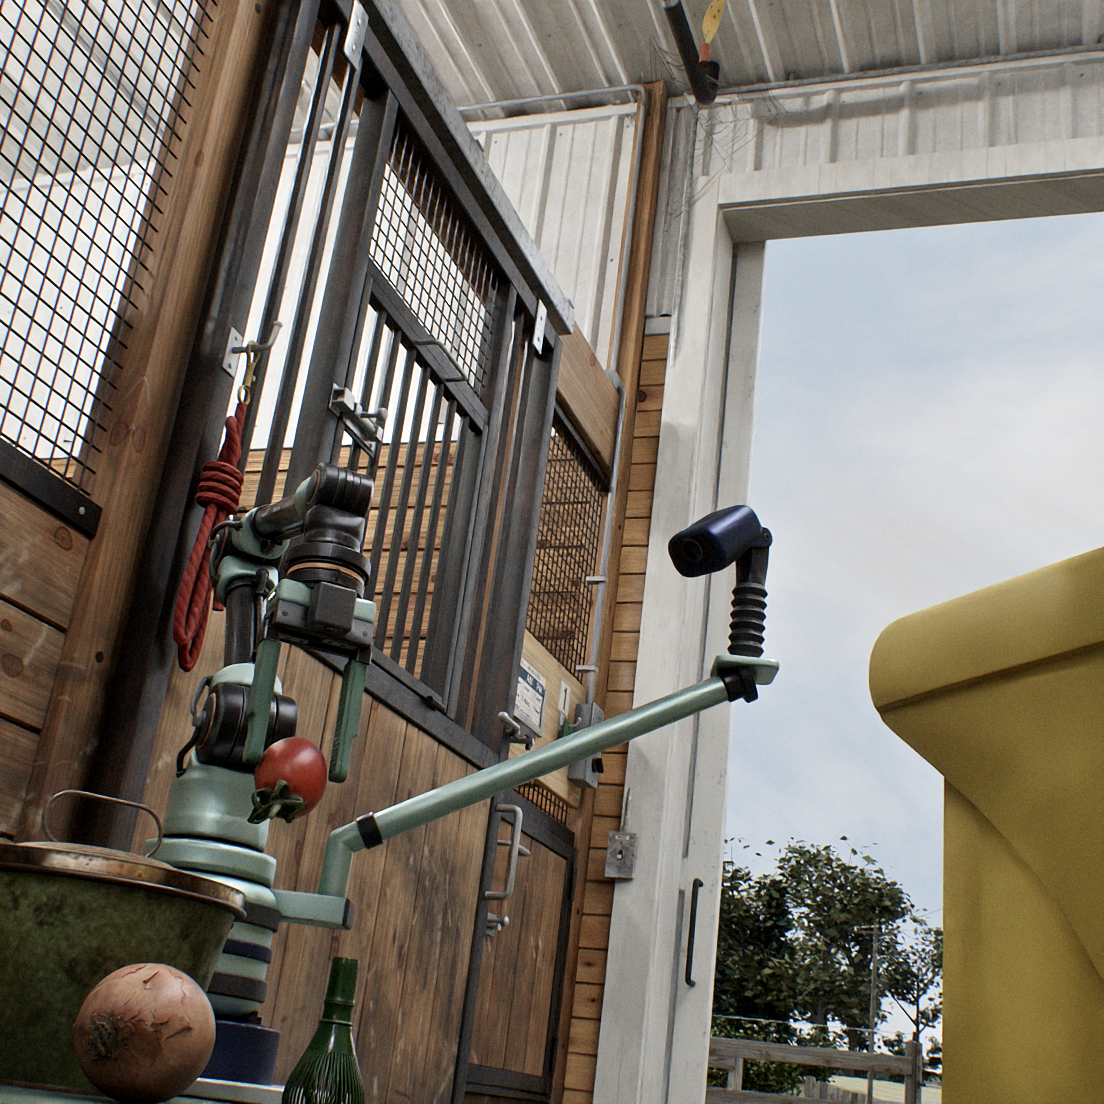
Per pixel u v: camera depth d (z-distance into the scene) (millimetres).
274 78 2163
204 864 1211
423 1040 2599
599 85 4586
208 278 2085
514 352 3114
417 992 2578
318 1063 1000
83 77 1877
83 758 1804
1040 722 1774
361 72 2470
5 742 1701
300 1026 2182
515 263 3142
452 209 2809
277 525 1345
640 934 3575
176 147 2092
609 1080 3463
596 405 3832
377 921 2434
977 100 4231
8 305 5210
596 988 3586
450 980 2718
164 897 857
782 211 4342
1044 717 1771
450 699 2719
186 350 2030
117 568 1875
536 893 3362
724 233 4411
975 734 1867
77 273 5158
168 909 859
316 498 1178
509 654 3038
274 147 2128
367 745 2407
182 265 2023
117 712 1808
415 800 1307
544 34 4396
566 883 3553
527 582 3119
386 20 2474
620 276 4286
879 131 4295
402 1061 2516
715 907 3780
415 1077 2565
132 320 1985
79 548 1834
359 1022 2373
